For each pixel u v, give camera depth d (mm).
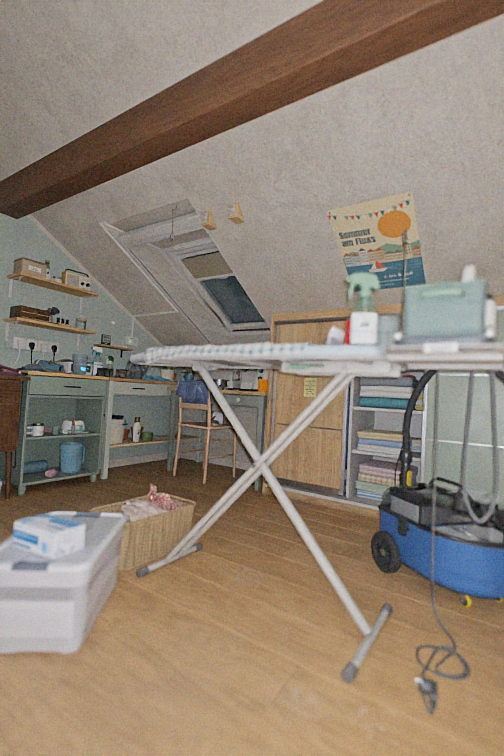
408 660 1084
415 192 1757
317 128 1660
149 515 1696
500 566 1310
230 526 2090
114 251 2861
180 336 3641
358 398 2655
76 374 2709
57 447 2984
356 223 1986
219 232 2357
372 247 2079
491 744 829
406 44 1233
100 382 2871
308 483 2657
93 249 2925
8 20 1699
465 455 1299
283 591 1428
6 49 1814
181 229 2428
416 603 1395
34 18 1656
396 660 1081
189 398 3150
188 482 3035
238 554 1733
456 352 932
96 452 2912
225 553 1736
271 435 2845
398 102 1483
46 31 1686
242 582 1478
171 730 820
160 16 1499
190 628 1174
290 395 2785
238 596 1375
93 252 2957
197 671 997
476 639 1199
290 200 2005
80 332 3015
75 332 3031
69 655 1029
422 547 1457
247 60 1472
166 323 3518
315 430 2659
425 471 2229
